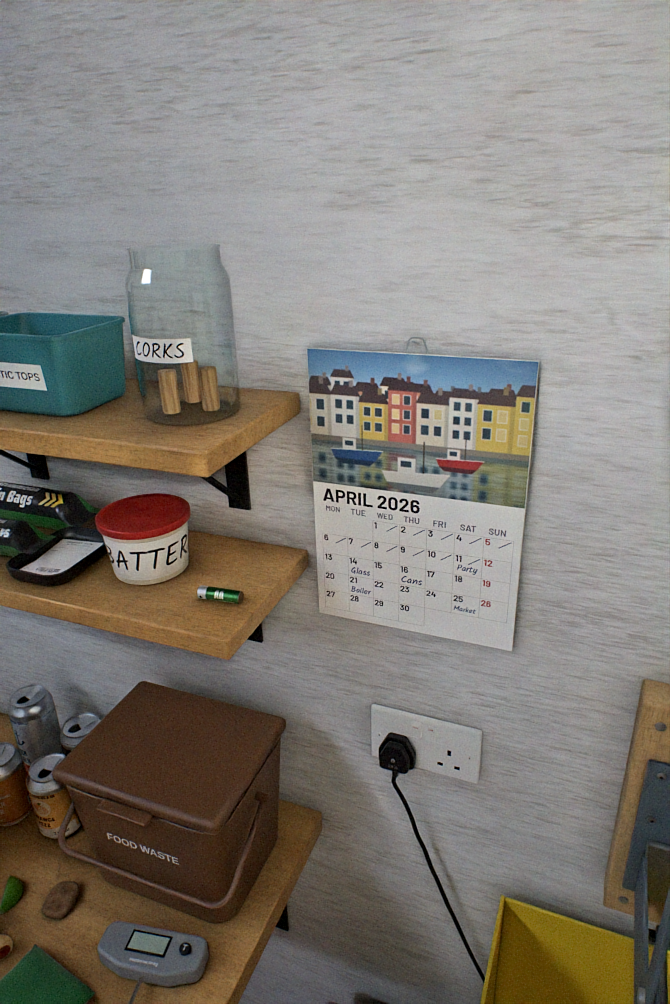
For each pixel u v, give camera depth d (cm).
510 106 58.5
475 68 58.3
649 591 71.0
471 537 75.1
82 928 88.5
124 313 81.3
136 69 69.1
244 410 71.0
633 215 58.3
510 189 61.0
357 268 68.9
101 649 108.1
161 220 74.8
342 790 100.4
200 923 88.7
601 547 71.1
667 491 66.4
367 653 88.3
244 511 86.5
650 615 72.0
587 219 59.7
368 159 64.4
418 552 78.3
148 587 78.1
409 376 70.4
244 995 134.4
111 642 106.5
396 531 78.3
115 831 86.2
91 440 64.4
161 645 102.4
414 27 58.8
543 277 62.9
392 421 73.1
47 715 107.3
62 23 70.1
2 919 89.9
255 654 95.9
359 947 114.2
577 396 65.9
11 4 71.3
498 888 96.5
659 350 61.7
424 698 87.8
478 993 107.4
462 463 72.0
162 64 68.0
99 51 69.8
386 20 59.3
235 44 64.7
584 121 57.0
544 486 70.7
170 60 67.5
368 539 80.1
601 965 91.3
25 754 108.3
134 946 83.4
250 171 69.0
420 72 60.0
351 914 111.4
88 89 71.9
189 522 90.7
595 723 79.8
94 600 76.0
